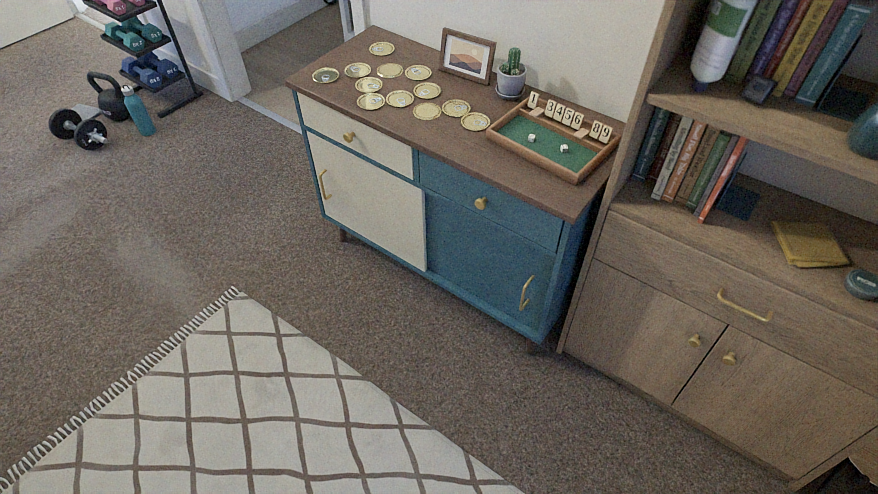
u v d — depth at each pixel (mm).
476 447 1734
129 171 2561
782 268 1248
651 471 1689
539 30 1577
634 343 1663
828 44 1028
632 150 1307
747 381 1482
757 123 1077
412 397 1841
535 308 1728
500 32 1659
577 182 1390
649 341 1616
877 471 1514
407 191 1710
